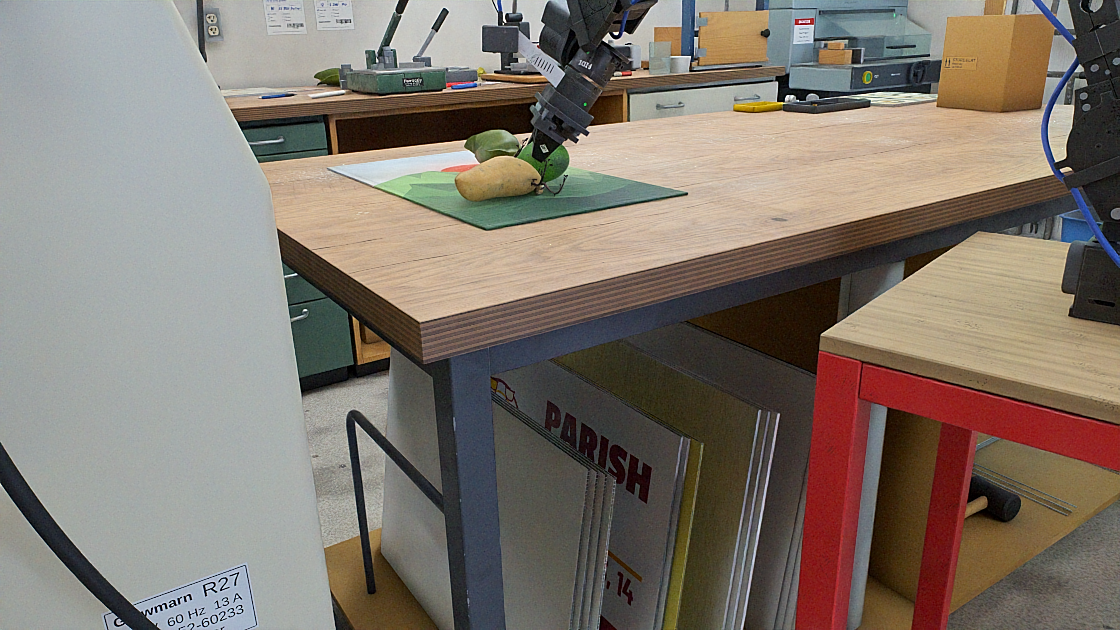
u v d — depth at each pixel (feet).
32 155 1.404
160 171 1.522
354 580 4.924
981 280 2.701
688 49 10.127
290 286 7.944
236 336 1.682
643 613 3.732
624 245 2.649
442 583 4.426
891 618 4.481
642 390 4.333
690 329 4.682
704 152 4.443
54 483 1.564
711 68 10.263
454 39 10.691
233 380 1.703
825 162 4.029
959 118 5.523
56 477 1.563
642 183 3.592
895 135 4.846
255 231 1.647
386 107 7.932
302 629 1.957
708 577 4.008
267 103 7.550
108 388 1.572
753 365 4.297
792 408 4.096
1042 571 5.458
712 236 2.725
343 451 7.291
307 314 8.018
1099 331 2.246
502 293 2.212
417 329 2.044
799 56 11.280
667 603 3.639
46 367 1.503
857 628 4.415
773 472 4.221
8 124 1.374
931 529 3.664
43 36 1.369
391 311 2.178
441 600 4.451
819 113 6.034
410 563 4.783
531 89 8.767
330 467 7.031
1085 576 5.397
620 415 3.780
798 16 11.066
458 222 3.029
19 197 1.410
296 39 9.604
